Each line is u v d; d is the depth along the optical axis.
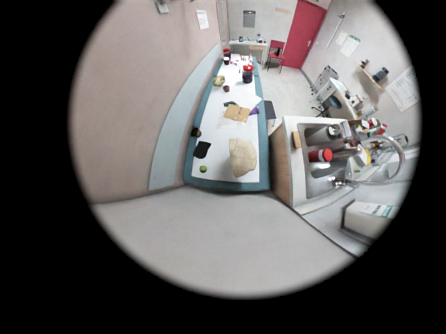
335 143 0.366
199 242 0.091
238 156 0.281
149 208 0.132
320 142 0.399
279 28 1.417
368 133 0.370
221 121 0.675
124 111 0.157
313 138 0.448
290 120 0.463
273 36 1.640
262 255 0.068
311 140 0.470
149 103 0.277
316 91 1.867
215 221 0.195
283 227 0.157
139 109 0.226
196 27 0.473
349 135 0.377
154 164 0.282
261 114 0.713
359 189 0.161
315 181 0.299
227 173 0.500
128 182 0.131
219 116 0.697
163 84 0.349
